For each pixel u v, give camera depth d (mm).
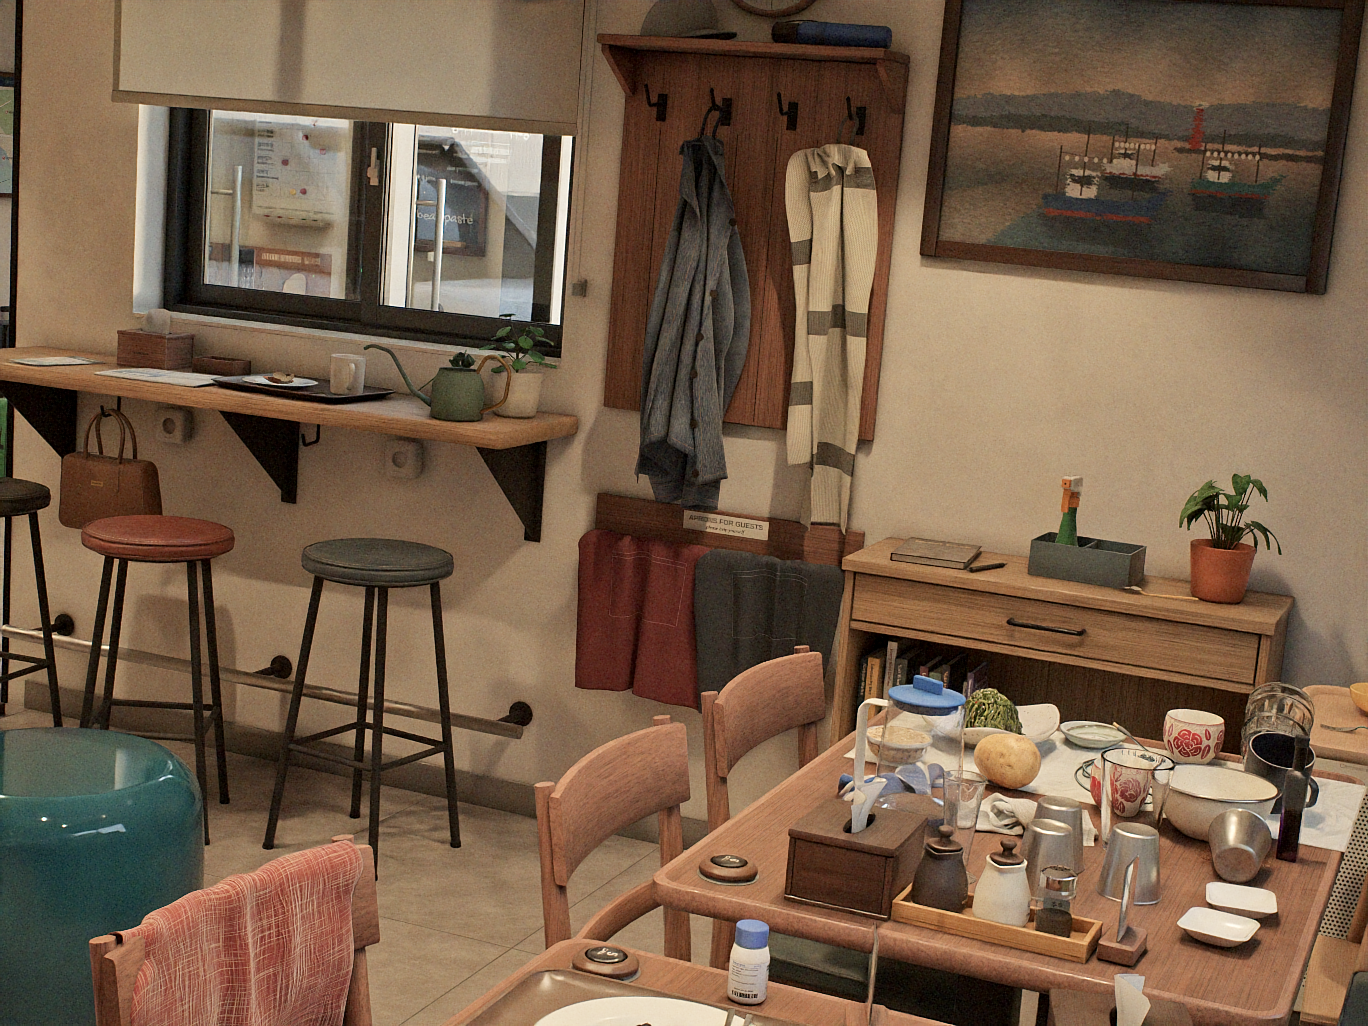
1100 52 4020
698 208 4226
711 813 2869
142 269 5030
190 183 5105
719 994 1981
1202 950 2200
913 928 2197
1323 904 2380
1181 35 3956
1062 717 4219
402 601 4820
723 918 2249
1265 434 3997
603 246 4500
